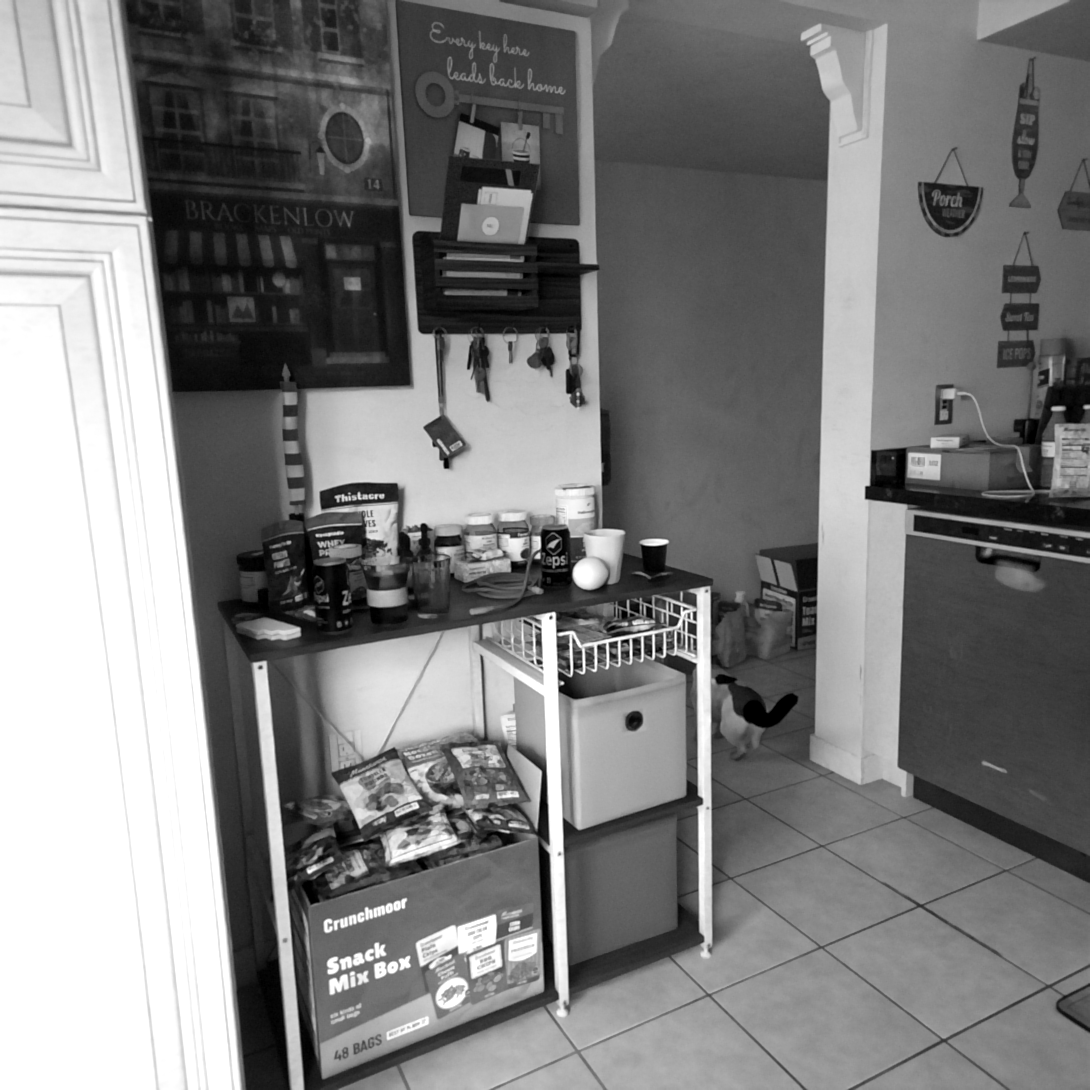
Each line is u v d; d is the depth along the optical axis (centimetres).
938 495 226.4
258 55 157.9
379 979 154.3
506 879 163.5
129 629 108.4
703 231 378.9
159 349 104.7
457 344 186.4
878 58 231.1
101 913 111.2
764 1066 158.5
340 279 169.9
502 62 180.6
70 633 104.9
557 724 161.7
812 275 410.2
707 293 384.5
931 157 241.5
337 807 163.1
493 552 178.4
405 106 172.9
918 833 235.7
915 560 236.6
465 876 159.3
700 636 175.4
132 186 101.2
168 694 110.9
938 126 241.0
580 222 195.6
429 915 157.1
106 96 98.8
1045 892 208.2
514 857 163.6
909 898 206.8
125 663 108.6
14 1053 109.0
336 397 176.2
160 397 105.5
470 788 164.6
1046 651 206.6
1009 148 254.8
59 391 100.9
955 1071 156.6
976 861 221.8
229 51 155.7
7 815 104.7
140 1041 115.8
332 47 163.4
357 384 174.3
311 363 169.6
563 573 167.6
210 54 154.5
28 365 99.2
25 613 102.5
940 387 255.7
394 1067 161.2
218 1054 120.6
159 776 112.2
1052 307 273.9
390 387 181.0
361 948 151.8
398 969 155.7
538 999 169.2
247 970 183.8
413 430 184.6
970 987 177.2
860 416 248.9
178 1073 119.3
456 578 179.1
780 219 396.9
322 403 175.1
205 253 158.4
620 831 178.6
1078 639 199.5
